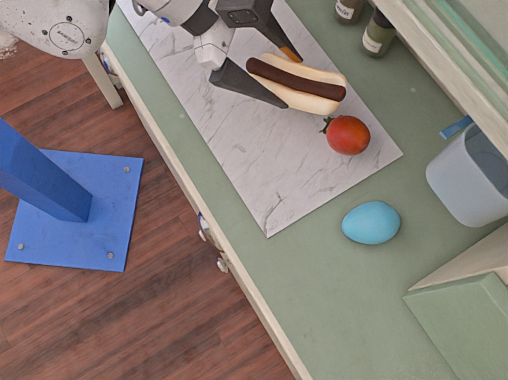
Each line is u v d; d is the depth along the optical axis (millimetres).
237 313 1465
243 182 671
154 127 704
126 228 1540
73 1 410
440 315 517
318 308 619
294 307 620
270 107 707
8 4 395
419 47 272
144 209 1572
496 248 493
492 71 249
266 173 675
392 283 628
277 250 643
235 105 709
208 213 662
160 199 1582
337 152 684
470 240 645
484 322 430
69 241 1528
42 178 1206
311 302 622
